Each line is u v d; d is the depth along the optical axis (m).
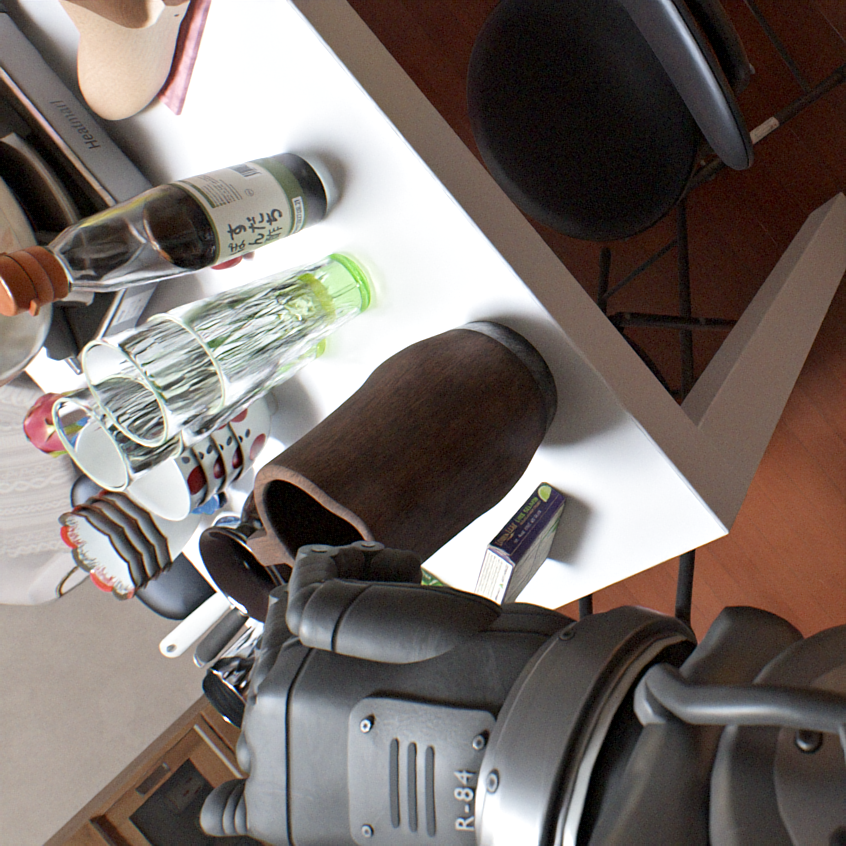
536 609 0.179
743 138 0.415
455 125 1.366
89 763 1.818
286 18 0.491
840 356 1.213
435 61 1.329
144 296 0.663
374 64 0.509
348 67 0.488
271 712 0.167
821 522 1.362
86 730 1.846
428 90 1.361
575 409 0.517
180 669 2.039
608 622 0.160
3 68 0.576
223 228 0.463
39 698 1.819
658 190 0.724
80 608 1.962
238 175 0.486
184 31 0.531
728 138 0.419
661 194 0.726
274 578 0.515
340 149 0.516
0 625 1.841
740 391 0.608
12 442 1.544
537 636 0.168
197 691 2.039
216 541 0.551
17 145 0.594
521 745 0.138
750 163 0.436
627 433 0.505
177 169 0.604
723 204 1.196
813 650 0.138
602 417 0.509
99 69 0.528
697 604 1.589
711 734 0.133
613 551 0.558
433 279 0.527
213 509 0.730
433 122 0.519
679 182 0.721
